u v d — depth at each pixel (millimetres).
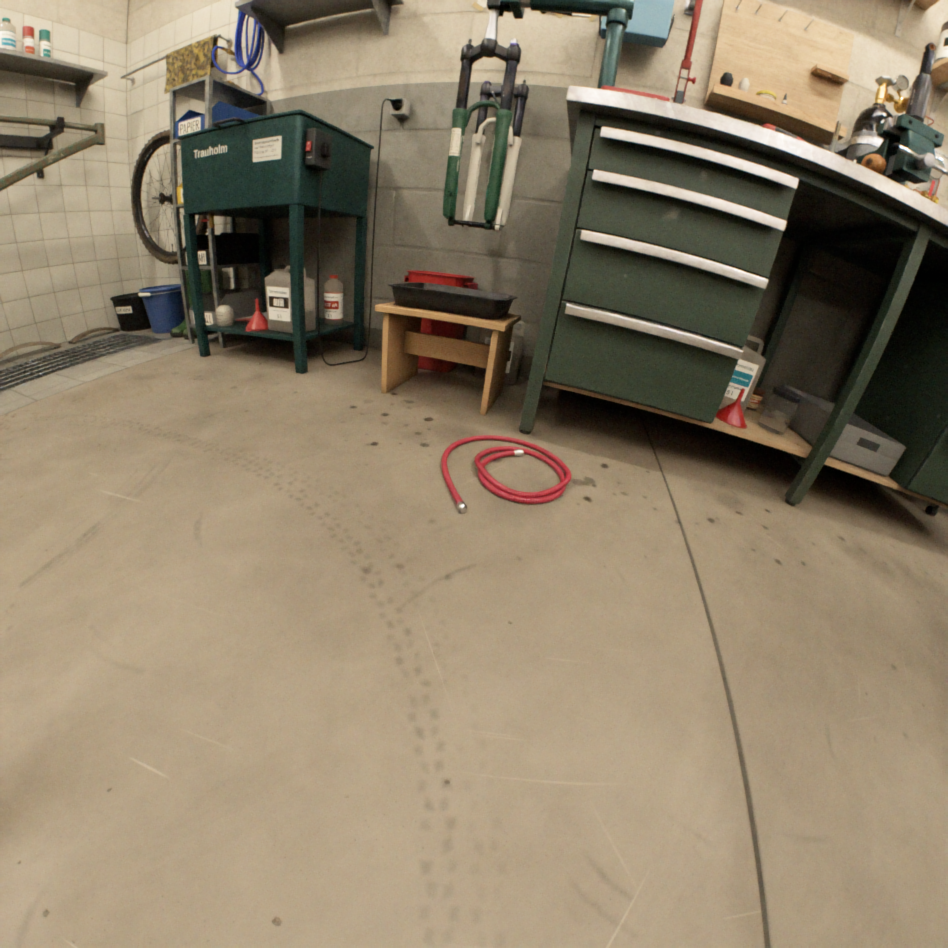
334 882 233
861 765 328
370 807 297
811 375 1257
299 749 332
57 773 228
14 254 1116
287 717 359
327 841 263
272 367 1355
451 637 490
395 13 950
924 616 581
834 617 576
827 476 1232
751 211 622
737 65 776
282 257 1621
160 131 1361
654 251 732
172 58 1067
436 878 250
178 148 1403
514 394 1400
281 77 1153
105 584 439
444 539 660
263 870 228
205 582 490
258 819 264
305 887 225
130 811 230
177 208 1235
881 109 622
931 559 798
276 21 967
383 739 360
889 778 305
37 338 1379
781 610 588
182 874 204
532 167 1191
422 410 1147
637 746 377
